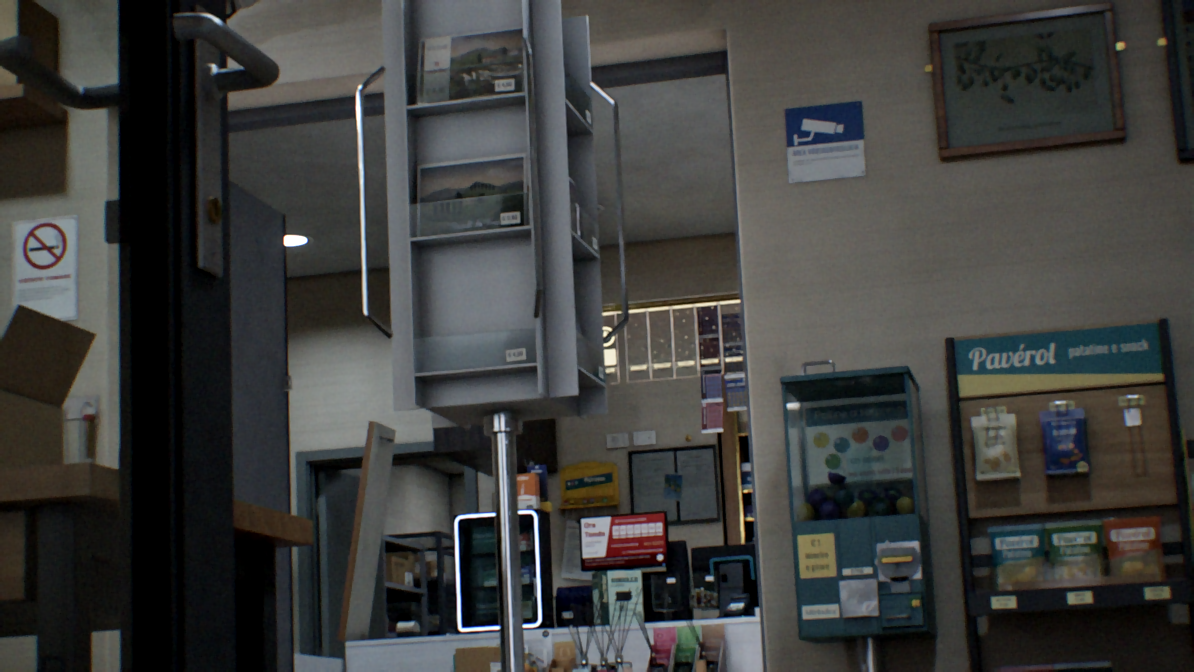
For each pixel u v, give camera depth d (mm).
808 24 5492
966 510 5111
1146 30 5282
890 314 5302
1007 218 5277
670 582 9332
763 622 5415
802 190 5414
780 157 5444
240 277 6685
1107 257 5201
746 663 8757
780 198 5424
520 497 9207
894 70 5415
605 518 9421
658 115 8801
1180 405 5095
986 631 5105
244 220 6763
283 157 9148
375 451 9375
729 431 10687
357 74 5773
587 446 10867
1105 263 5200
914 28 5423
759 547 5275
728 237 10895
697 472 10700
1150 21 5283
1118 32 5297
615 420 10858
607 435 10844
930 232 5316
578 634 8518
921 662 5128
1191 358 5110
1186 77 5230
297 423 11266
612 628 8916
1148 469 5039
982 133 5324
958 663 5107
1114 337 5110
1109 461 5064
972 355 5183
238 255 6685
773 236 5410
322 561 11220
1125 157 5236
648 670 8651
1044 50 5326
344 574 11436
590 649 8922
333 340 11305
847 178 5392
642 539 9357
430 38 2826
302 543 3181
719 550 9307
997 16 5357
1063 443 5008
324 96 5947
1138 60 5273
